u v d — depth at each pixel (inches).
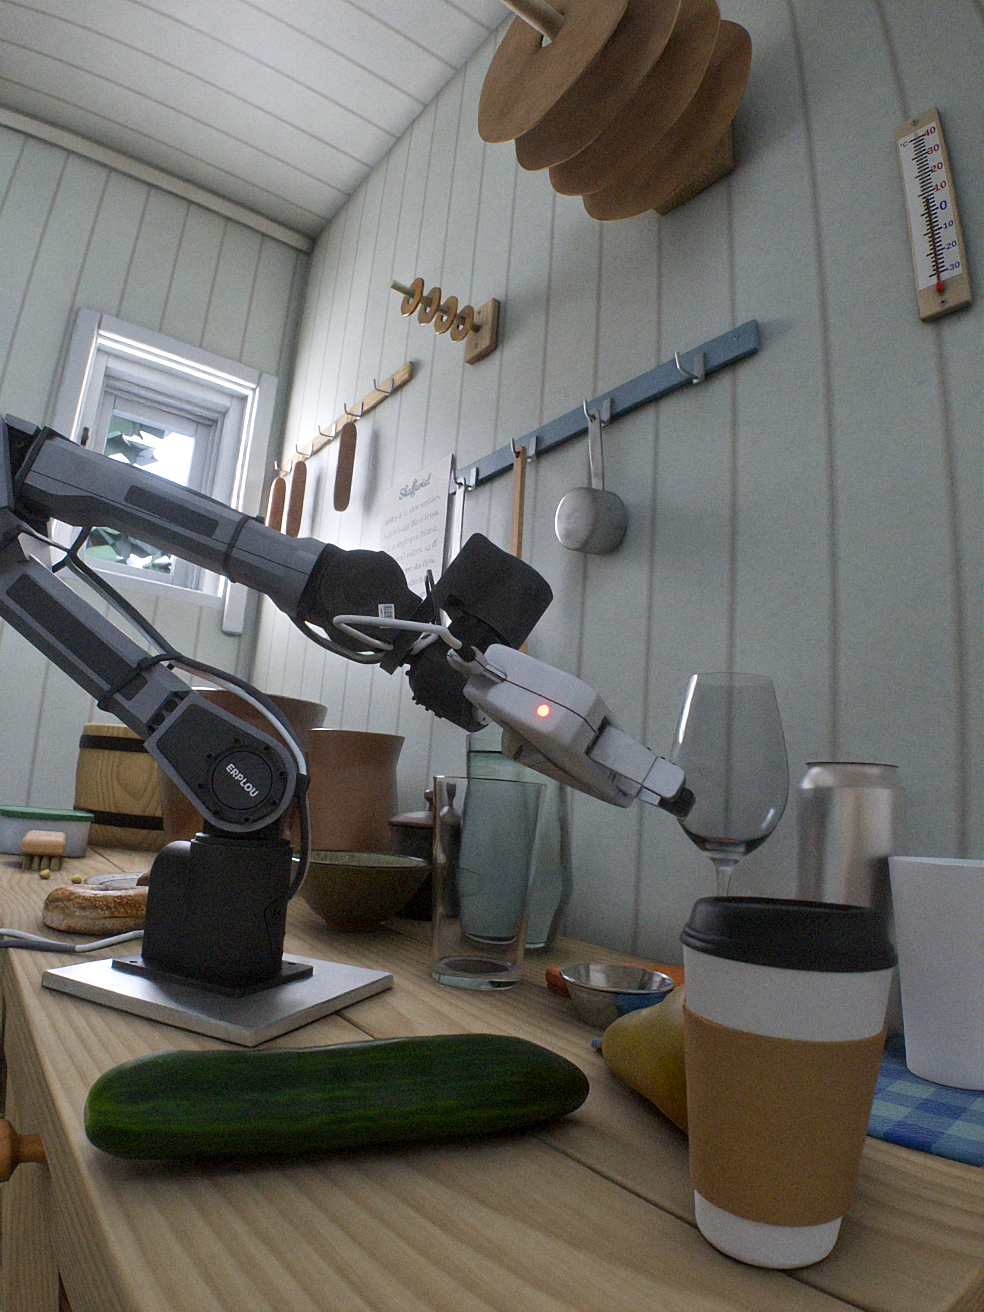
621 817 28.35
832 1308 6.98
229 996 16.11
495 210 43.57
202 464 71.00
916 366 21.43
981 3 19.80
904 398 21.65
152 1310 6.32
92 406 61.17
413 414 47.78
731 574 26.01
